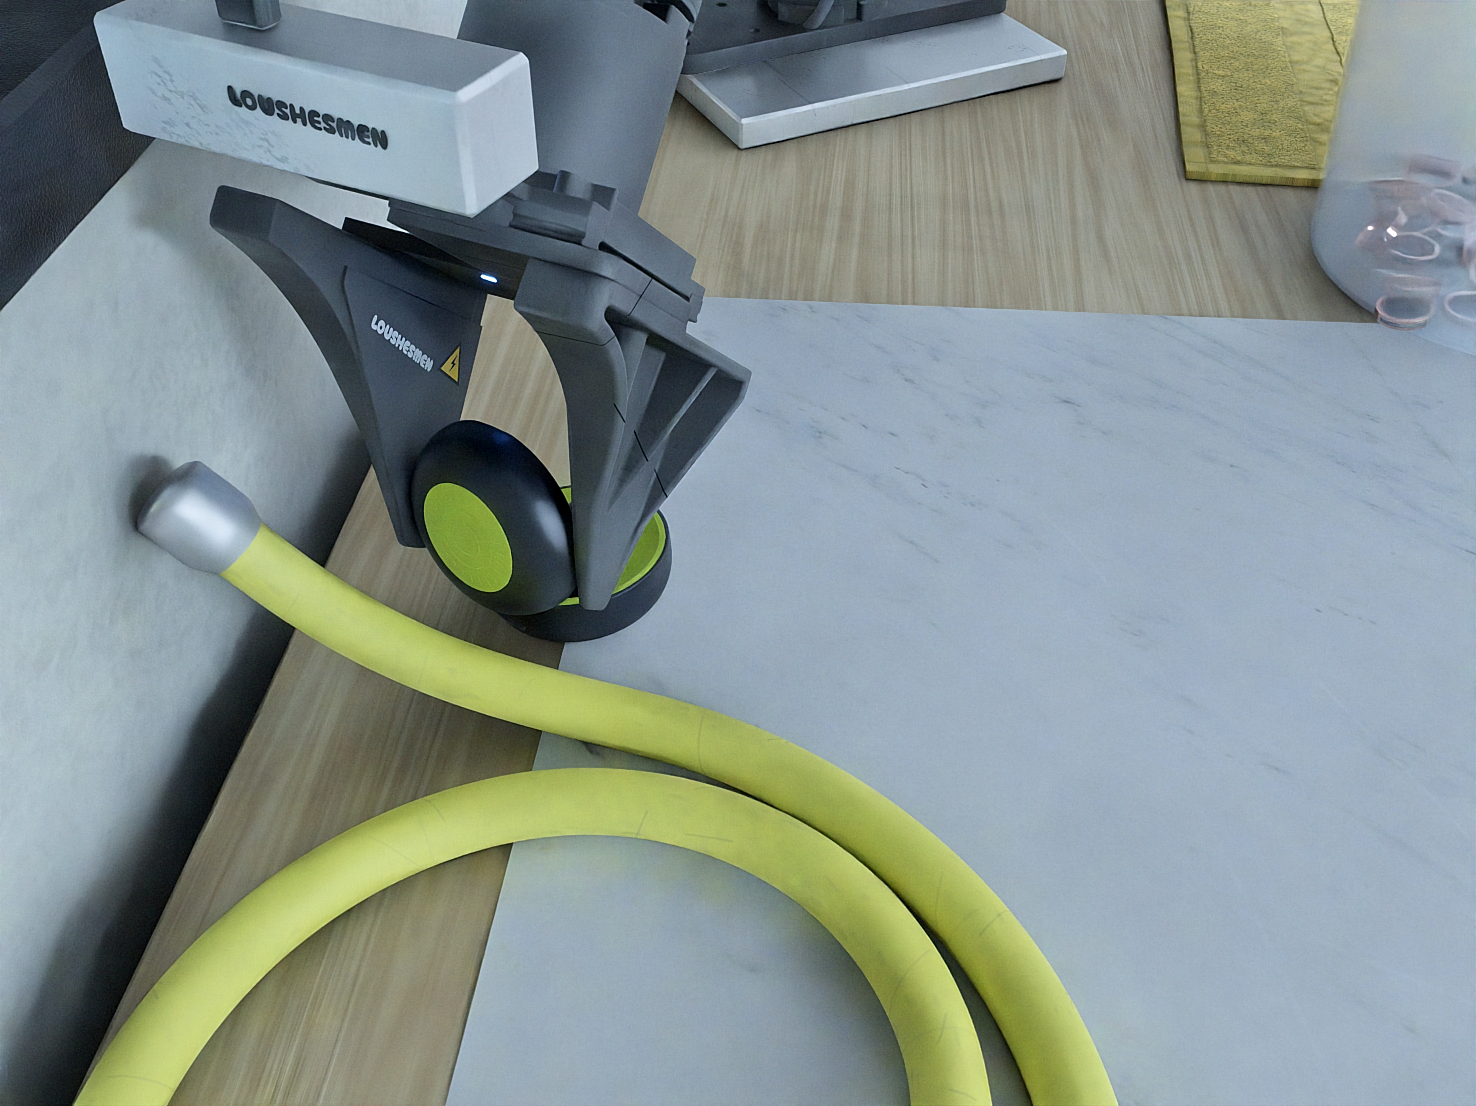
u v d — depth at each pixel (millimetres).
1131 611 459
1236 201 667
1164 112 739
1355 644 447
